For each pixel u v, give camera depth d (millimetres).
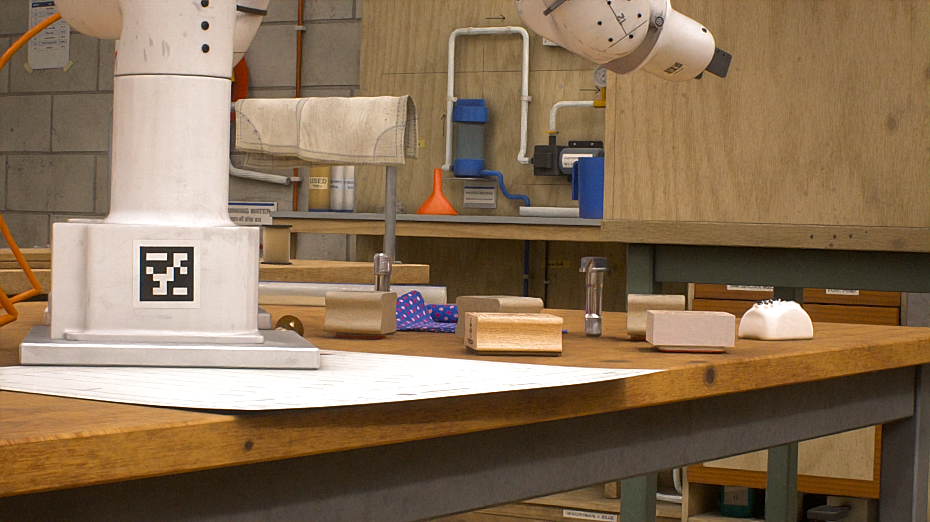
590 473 1445
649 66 1655
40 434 917
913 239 2984
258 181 7000
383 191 6649
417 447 1254
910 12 2986
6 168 7633
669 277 3244
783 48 3093
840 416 1849
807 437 1783
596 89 6240
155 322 1333
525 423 1278
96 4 1405
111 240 1327
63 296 1332
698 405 1592
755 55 3117
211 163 1369
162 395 1117
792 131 3086
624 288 6193
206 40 1362
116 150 1372
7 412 1009
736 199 3135
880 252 3059
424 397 1146
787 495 3757
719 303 5423
